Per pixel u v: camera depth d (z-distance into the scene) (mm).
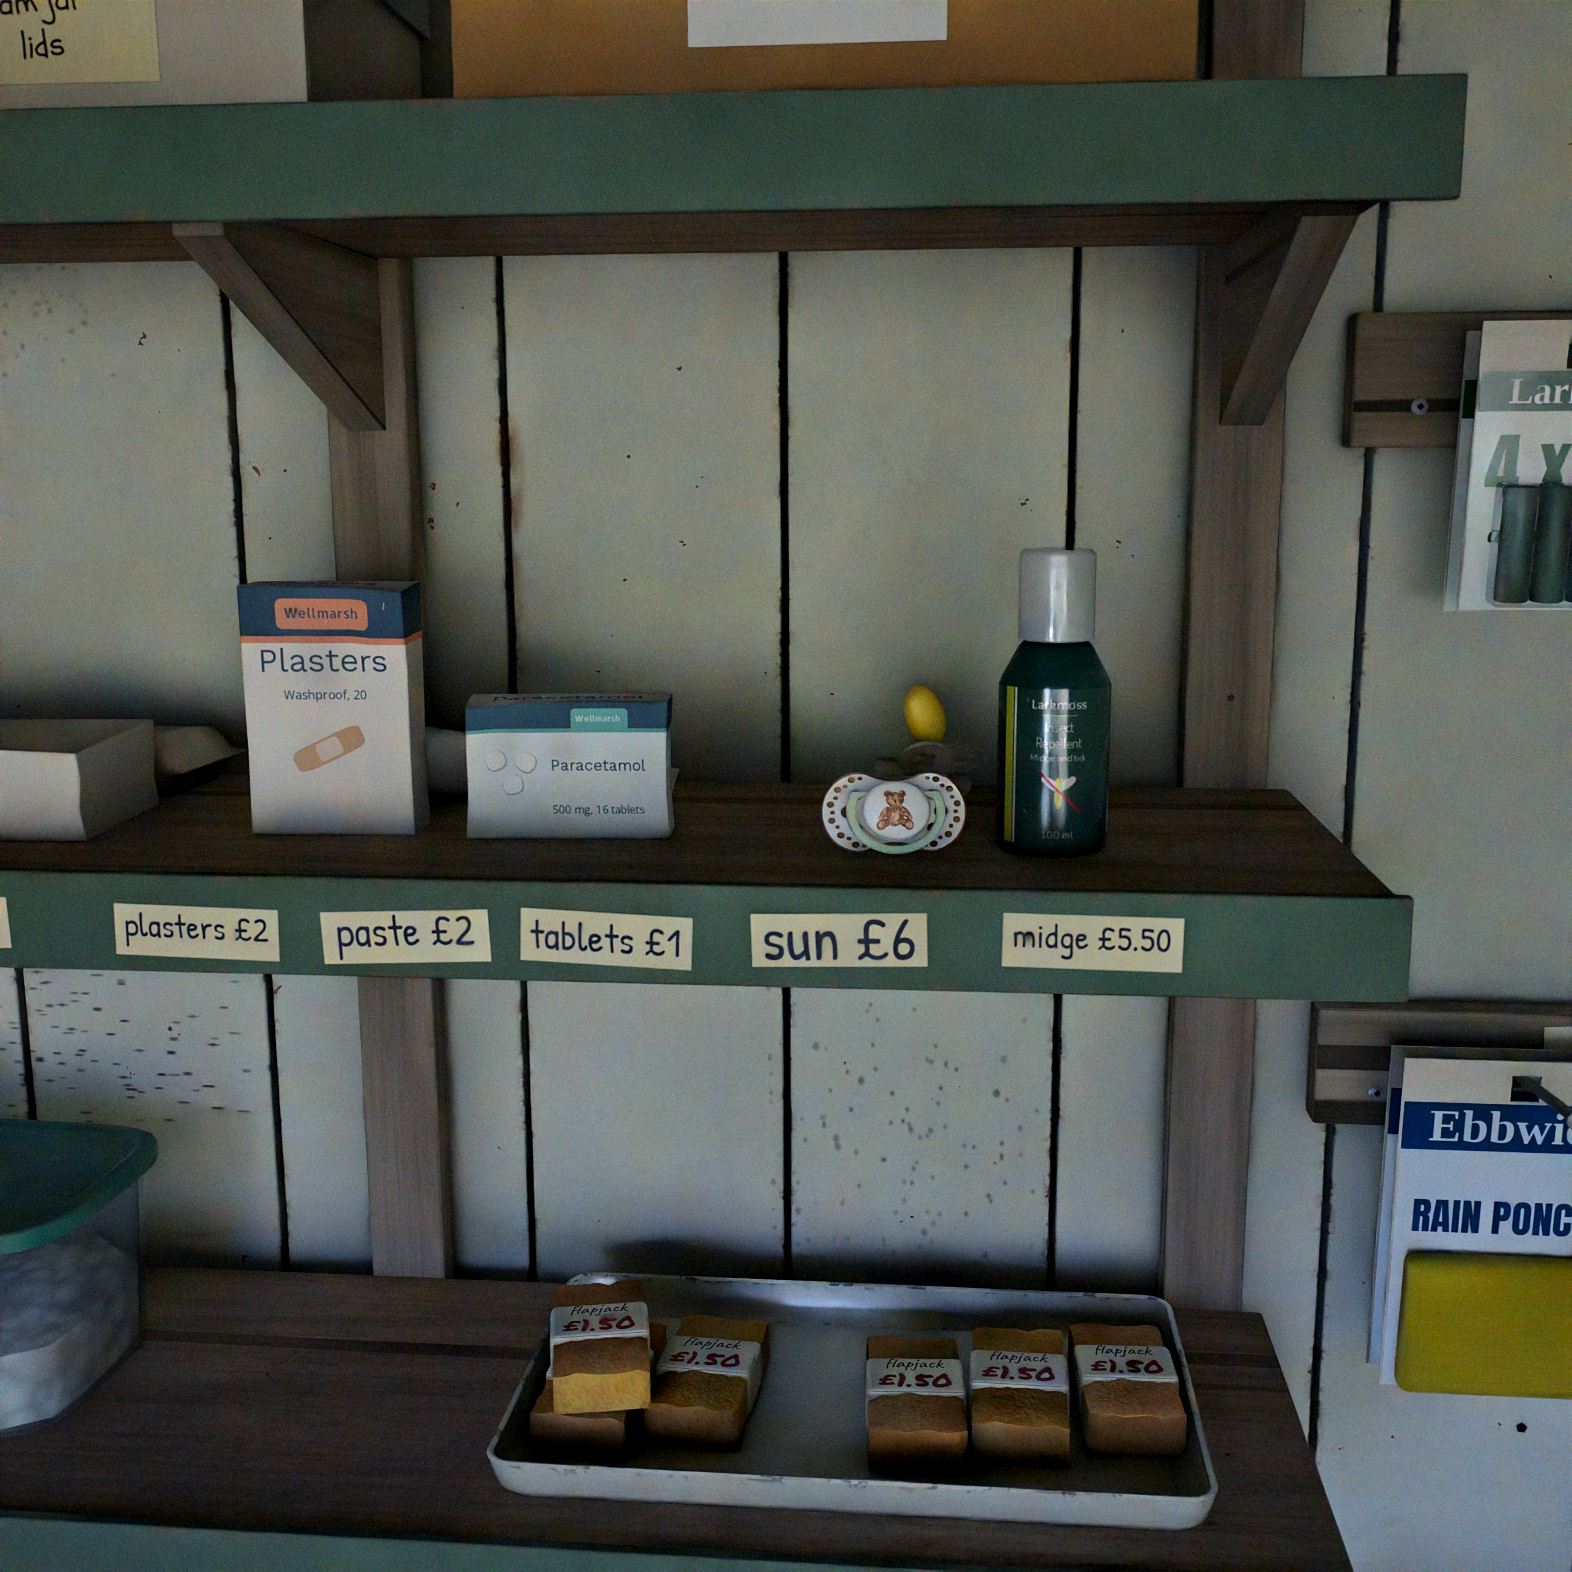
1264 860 662
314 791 710
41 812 700
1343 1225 873
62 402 857
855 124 557
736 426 827
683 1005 884
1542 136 769
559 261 820
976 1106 879
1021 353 807
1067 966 602
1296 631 820
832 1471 718
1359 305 790
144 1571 685
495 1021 897
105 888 632
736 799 788
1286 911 592
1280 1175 871
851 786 676
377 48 698
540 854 677
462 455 843
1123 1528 684
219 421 851
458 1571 671
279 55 617
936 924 604
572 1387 723
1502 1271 787
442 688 866
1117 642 829
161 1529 681
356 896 623
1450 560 770
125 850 686
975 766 772
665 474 834
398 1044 877
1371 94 541
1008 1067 873
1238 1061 836
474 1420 763
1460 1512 895
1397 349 770
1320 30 770
